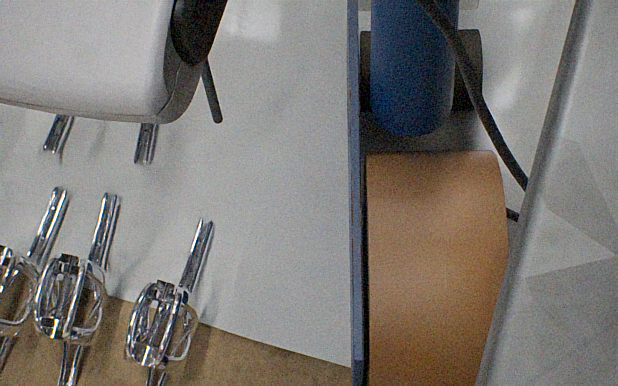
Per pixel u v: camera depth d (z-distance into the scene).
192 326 0.594
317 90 0.647
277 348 0.618
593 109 0.182
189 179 0.637
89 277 0.583
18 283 0.628
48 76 0.238
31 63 0.238
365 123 0.642
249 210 0.633
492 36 0.652
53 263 0.572
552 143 0.182
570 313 0.176
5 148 0.643
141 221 0.633
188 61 0.246
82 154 0.641
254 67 0.647
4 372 0.618
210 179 0.636
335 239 0.629
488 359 0.177
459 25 0.654
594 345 0.175
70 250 0.630
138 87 0.234
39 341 0.621
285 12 0.656
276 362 0.617
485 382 0.175
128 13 0.232
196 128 0.643
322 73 0.649
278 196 0.634
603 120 0.182
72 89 0.237
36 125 0.645
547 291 0.176
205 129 0.642
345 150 0.639
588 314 0.176
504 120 0.639
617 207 0.179
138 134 0.637
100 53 0.234
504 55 0.649
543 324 0.175
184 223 0.632
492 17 0.655
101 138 0.643
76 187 0.638
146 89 0.234
